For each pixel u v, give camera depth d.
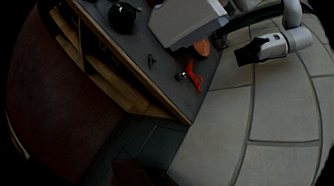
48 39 0.573
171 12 0.245
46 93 0.612
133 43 0.286
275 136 0.191
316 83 0.139
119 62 0.508
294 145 0.140
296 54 0.248
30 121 0.451
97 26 0.218
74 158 0.724
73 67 0.801
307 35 0.120
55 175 0.523
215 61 0.584
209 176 0.241
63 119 0.717
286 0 0.116
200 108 0.462
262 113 0.257
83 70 0.790
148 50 0.317
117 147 0.724
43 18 0.344
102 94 0.987
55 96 0.678
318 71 0.137
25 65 0.392
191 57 0.445
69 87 0.776
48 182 0.324
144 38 0.309
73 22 0.437
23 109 0.390
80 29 0.293
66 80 0.756
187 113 0.402
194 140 0.365
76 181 0.668
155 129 0.576
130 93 0.710
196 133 0.382
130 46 0.280
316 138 0.089
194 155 0.321
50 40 0.594
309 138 0.110
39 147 0.480
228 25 1.484
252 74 0.384
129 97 0.703
